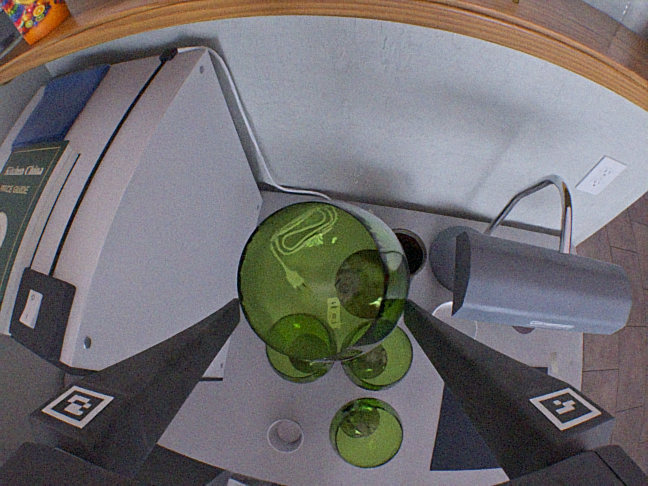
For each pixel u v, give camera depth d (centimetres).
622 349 112.6
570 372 50.9
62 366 18.7
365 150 56.5
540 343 54.4
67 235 23.8
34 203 22.5
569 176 47.8
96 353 22.3
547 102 35.6
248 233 63.7
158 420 7.6
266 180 72.0
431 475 45.8
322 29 34.8
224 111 43.8
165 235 33.5
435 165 56.2
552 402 5.7
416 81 39.9
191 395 53.9
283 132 55.6
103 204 24.9
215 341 13.6
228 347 57.9
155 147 28.9
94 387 6.4
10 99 33.6
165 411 8.1
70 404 5.3
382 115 47.6
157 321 33.0
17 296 19.7
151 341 31.7
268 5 16.2
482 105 40.5
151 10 16.3
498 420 6.8
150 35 36.5
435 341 12.6
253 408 53.0
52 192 24.9
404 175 61.1
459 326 55.9
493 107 40.2
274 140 58.2
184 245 38.3
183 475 65.2
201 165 39.9
